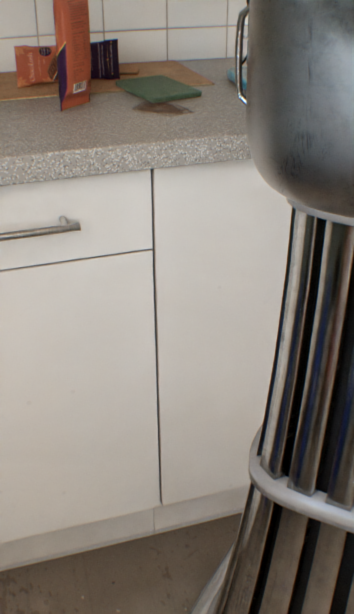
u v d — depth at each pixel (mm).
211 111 1103
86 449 1238
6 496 1233
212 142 980
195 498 1488
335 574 813
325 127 545
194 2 1446
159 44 1468
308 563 857
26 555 1413
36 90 1234
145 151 955
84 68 1100
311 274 678
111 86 1257
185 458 1327
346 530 771
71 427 1202
